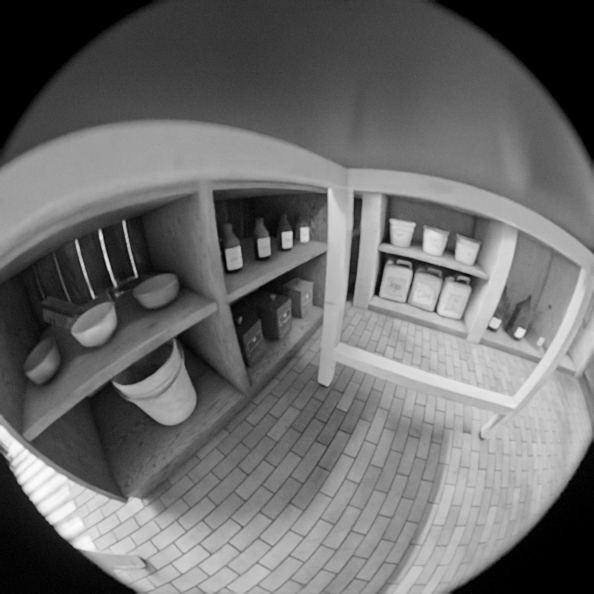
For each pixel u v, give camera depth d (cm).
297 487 37.3
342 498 32.9
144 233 55.7
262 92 6.9
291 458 46.0
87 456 16.3
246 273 53.0
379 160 23.2
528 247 61.9
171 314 34.8
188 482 34.4
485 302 69.4
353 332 100.4
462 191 22.4
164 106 5.5
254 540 21.3
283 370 79.4
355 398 65.5
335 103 8.3
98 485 11.6
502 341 69.4
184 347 75.0
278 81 5.8
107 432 32.3
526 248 63.6
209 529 21.7
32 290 18.6
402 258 136.8
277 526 25.8
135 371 45.2
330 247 45.2
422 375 45.8
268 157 16.9
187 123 8.9
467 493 19.5
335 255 45.4
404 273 106.8
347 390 68.7
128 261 53.1
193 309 36.5
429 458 37.4
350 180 35.0
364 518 25.8
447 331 90.8
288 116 10.8
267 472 41.6
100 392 45.0
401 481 33.7
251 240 95.0
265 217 96.7
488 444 30.8
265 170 17.3
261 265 58.6
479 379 58.5
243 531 23.3
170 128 8.0
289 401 65.7
